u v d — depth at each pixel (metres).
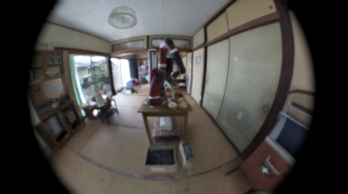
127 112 1.756
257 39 0.418
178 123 1.469
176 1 0.795
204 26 1.480
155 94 0.787
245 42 0.599
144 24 1.530
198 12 1.042
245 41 0.594
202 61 1.935
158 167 0.510
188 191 0.346
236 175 0.360
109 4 0.548
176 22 1.528
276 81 0.300
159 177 0.506
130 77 4.300
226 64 1.094
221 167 0.532
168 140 1.028
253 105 0.585
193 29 1.843
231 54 0.906
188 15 1.196
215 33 1.214
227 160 0.595
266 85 0.419
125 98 2.633
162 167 0.513
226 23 0.835
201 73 2.059
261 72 0.469
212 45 1.419
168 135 1.003
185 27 1.771
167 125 1.084
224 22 0.870
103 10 0.612
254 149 0.412
